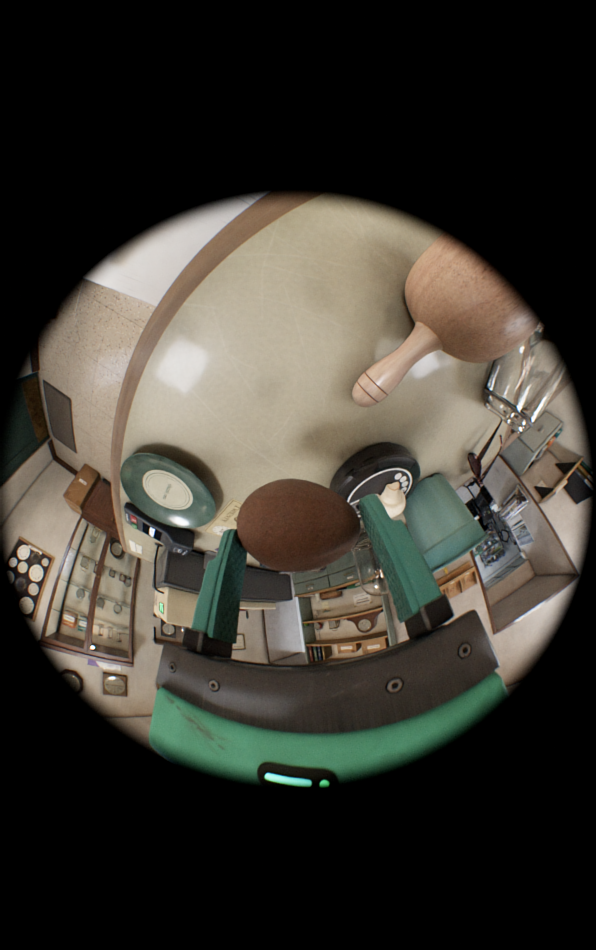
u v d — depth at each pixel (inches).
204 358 3.70
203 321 2.66
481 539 4.87
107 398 22.31
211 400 4.94
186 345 3.13
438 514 7.79
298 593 71.47
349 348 3.97
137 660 20.53
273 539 3.10
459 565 37.81
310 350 4.06
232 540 3.77
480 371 3.21
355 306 2.69
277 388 5.03
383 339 3.54
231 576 3.20
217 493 8.63
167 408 4.65
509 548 75.99
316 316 3.09
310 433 6.59
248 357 4.03
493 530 101.02
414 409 5.74
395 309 2.47
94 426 25.74
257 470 7.77
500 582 26.92
